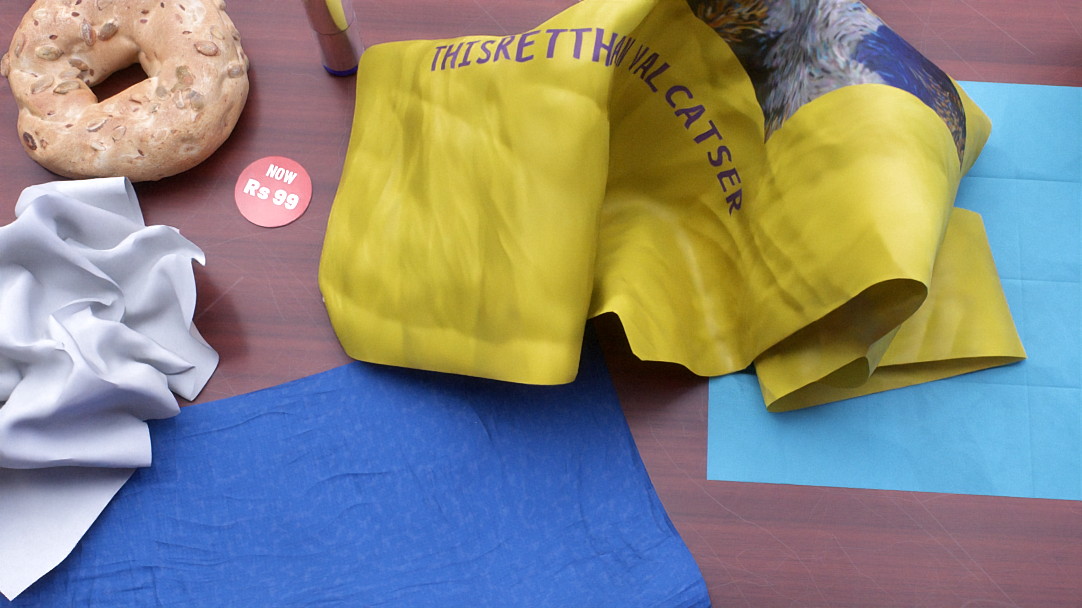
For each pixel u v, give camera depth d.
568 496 0.485
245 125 0.531
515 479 0.487
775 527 0.483
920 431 0.494
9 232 0.462
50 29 0.511
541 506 0.483
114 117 0.502
